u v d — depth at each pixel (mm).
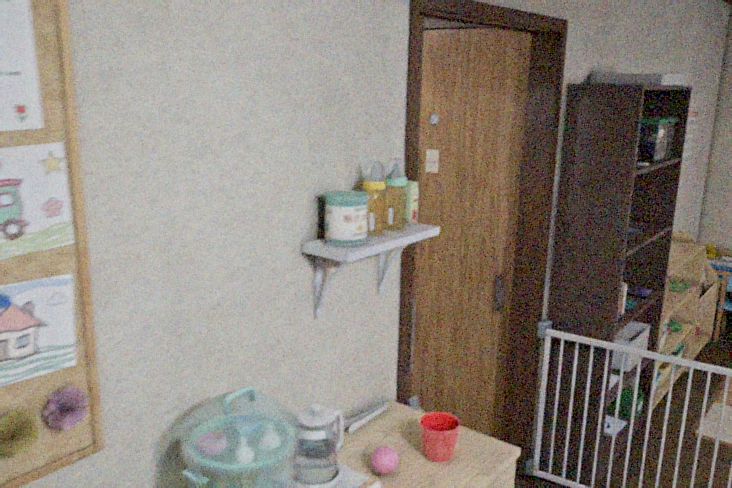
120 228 1242
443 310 3361
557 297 2972
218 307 1464
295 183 1591
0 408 1108
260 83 1453
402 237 1719
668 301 3846
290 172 1571
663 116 3273
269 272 1571
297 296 1664
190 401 1445
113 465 1316
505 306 3137
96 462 1285
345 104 1687
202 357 1452
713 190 5201
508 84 2931
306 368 1738
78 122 1144
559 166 2852
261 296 1564
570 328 2960
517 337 2999
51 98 1089
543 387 2959
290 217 1597
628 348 2720
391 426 1912
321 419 1539
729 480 2605
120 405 1306
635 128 2639
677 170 3278
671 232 3346
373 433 1872
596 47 2961
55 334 1161
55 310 1154
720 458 3328
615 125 2684
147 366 1341
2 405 1109
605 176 2745
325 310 1760
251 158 1468
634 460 3296
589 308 2889
